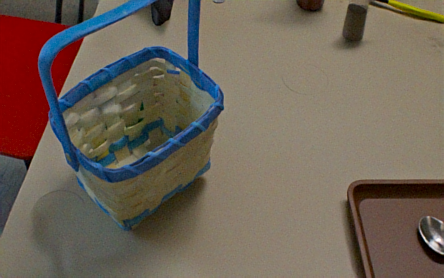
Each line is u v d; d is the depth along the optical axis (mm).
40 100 1322
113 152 772
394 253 690
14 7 2422
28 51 1446
